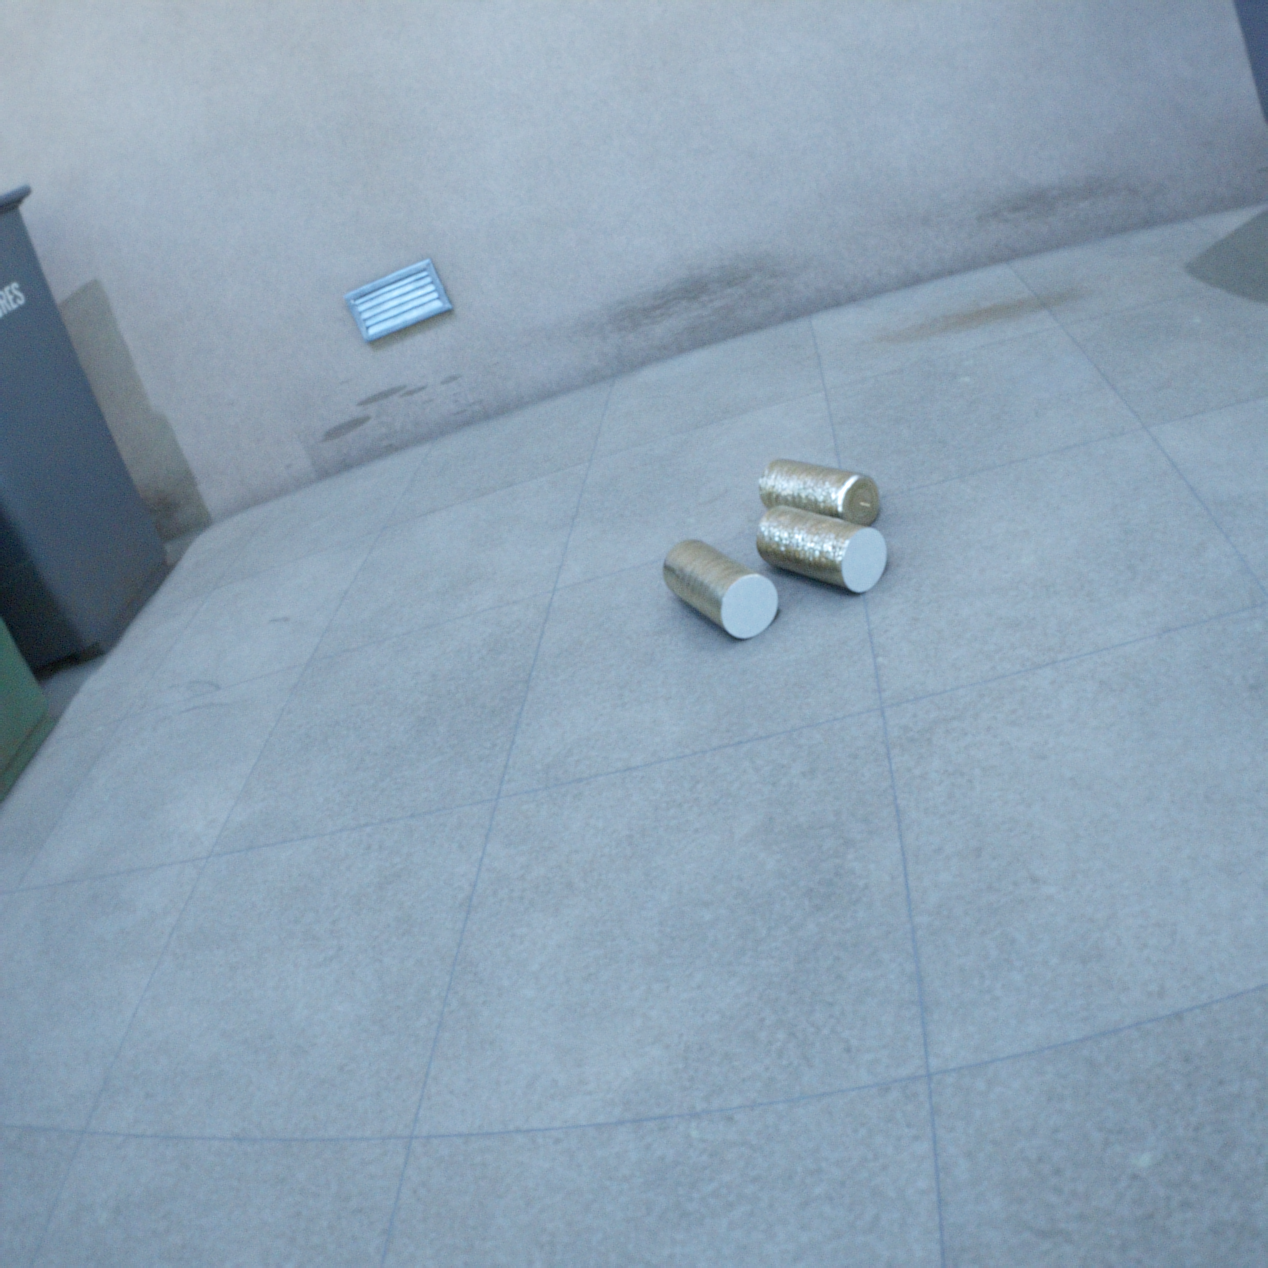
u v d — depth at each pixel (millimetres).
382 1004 896
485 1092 777
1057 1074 613
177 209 1932
